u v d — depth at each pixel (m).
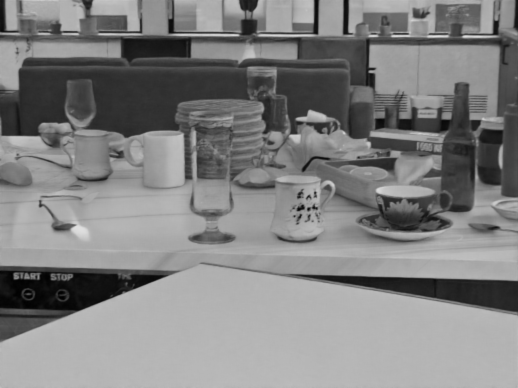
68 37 9.009
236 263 1.590
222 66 5.649
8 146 2.583
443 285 1.587
